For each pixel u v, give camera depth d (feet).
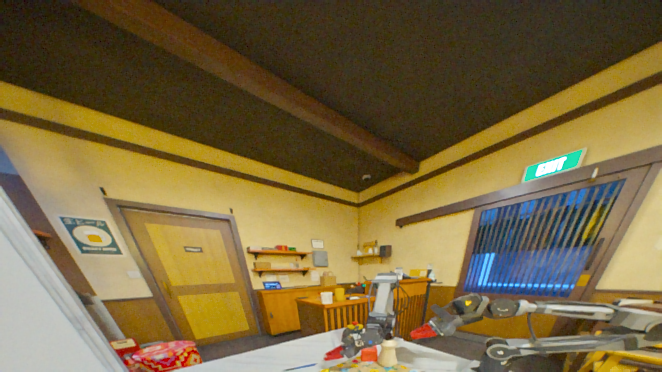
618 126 4.311
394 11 3.184
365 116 5.313
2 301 1.167
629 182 4.330
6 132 4.318
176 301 7.308
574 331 5.809
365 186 9.647
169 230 6.578
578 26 3.451
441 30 3.454
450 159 6.853
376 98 4.771
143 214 6.112
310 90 4.515
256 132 5.794
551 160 5.066
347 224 10.649
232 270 8.131
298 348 2.944
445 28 3.427
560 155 4.938
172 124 5.403
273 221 8.285
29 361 1.185
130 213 5.942
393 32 3.463
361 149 6.734
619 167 4.324
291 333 9.806
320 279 10.342
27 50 3.579
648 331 1.281
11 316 1.185
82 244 5.425
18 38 3.399
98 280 5.813
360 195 10.380
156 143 5.670
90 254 5.565
